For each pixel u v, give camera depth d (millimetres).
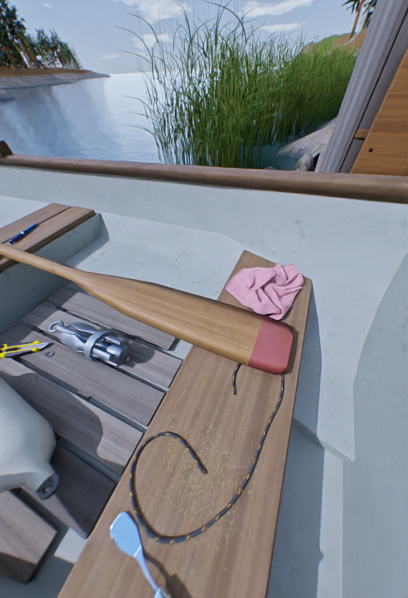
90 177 793
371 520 292
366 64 876
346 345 480
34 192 962
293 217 518
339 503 366
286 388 353
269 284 486
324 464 404
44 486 361
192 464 290
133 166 664
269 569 229
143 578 226
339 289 496
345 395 441
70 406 502
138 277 719
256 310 440
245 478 275
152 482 279
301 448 425
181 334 408
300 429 432
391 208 401
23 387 537
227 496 267
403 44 559
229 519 253
